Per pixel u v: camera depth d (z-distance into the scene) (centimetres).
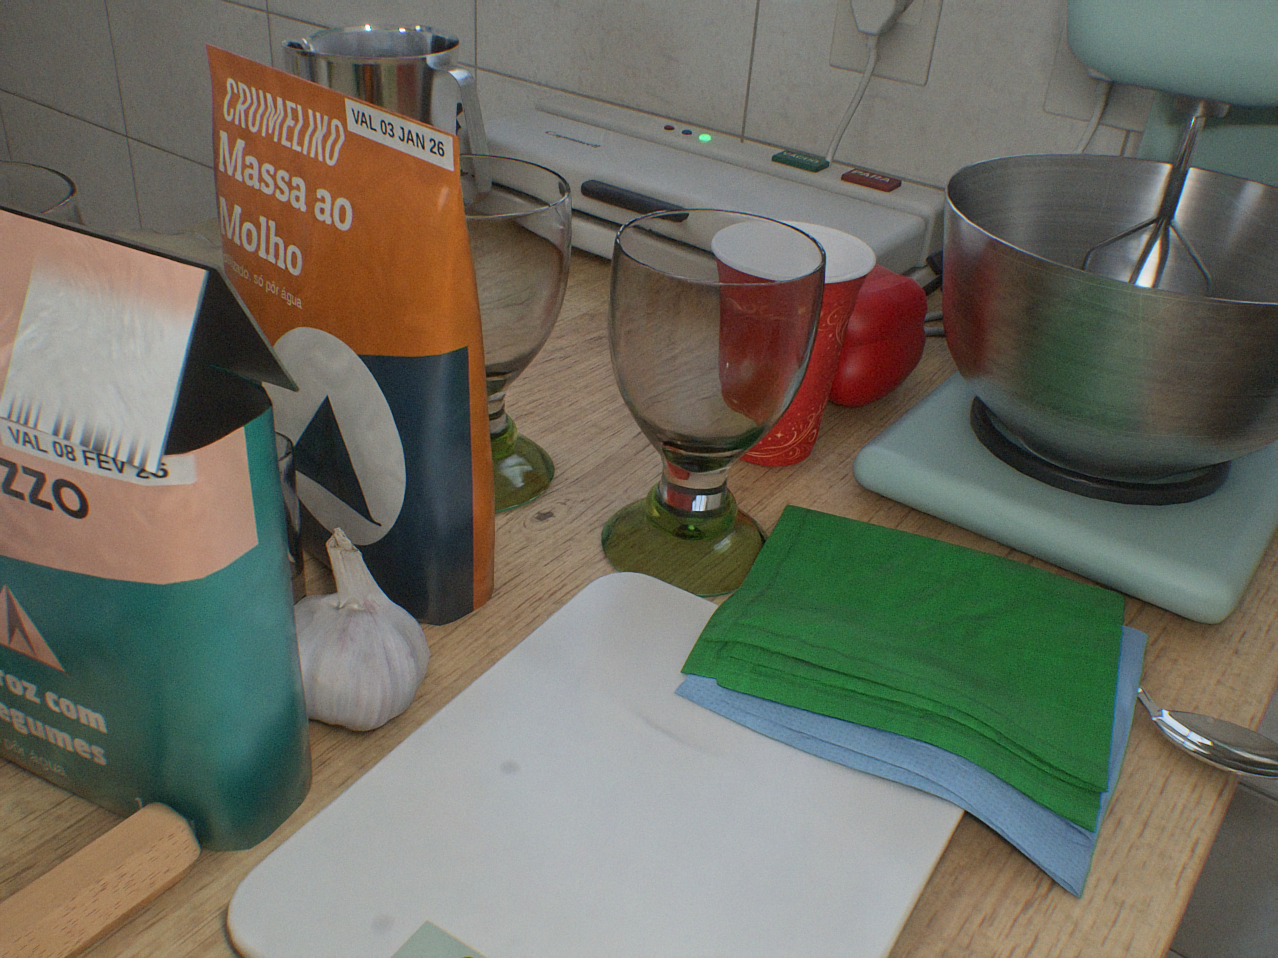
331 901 34.9
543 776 39.6
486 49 112.1
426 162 40.1
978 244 51.5
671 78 101.3
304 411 48.0
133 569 32.6
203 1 133.6
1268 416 50.0
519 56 110.1
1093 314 48.1
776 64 95.0
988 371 53.8
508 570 52.3
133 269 30.2
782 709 42.8
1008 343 51.8
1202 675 49.4
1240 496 56.2
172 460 30.7
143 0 140.0
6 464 32.5
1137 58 46.3
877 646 45.8
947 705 42.3
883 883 36.8
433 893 35.3
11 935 32.7
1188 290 62.9
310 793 40.6
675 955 34.1
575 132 87.6
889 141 91.9
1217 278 61.9
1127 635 49.1
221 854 38.2
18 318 31.6
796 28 92.8
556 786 39.2
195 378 35.6
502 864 36.4
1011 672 46.6
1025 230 63.2
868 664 44.1
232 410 35.3
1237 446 51.3
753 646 44.8
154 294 30.0
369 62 72.9
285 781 38.9
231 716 35.6
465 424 44.7
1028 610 49.9
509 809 38.3
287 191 45.1
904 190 79.7
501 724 41.5
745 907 35.7
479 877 35.9
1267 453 60.0
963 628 49.1
